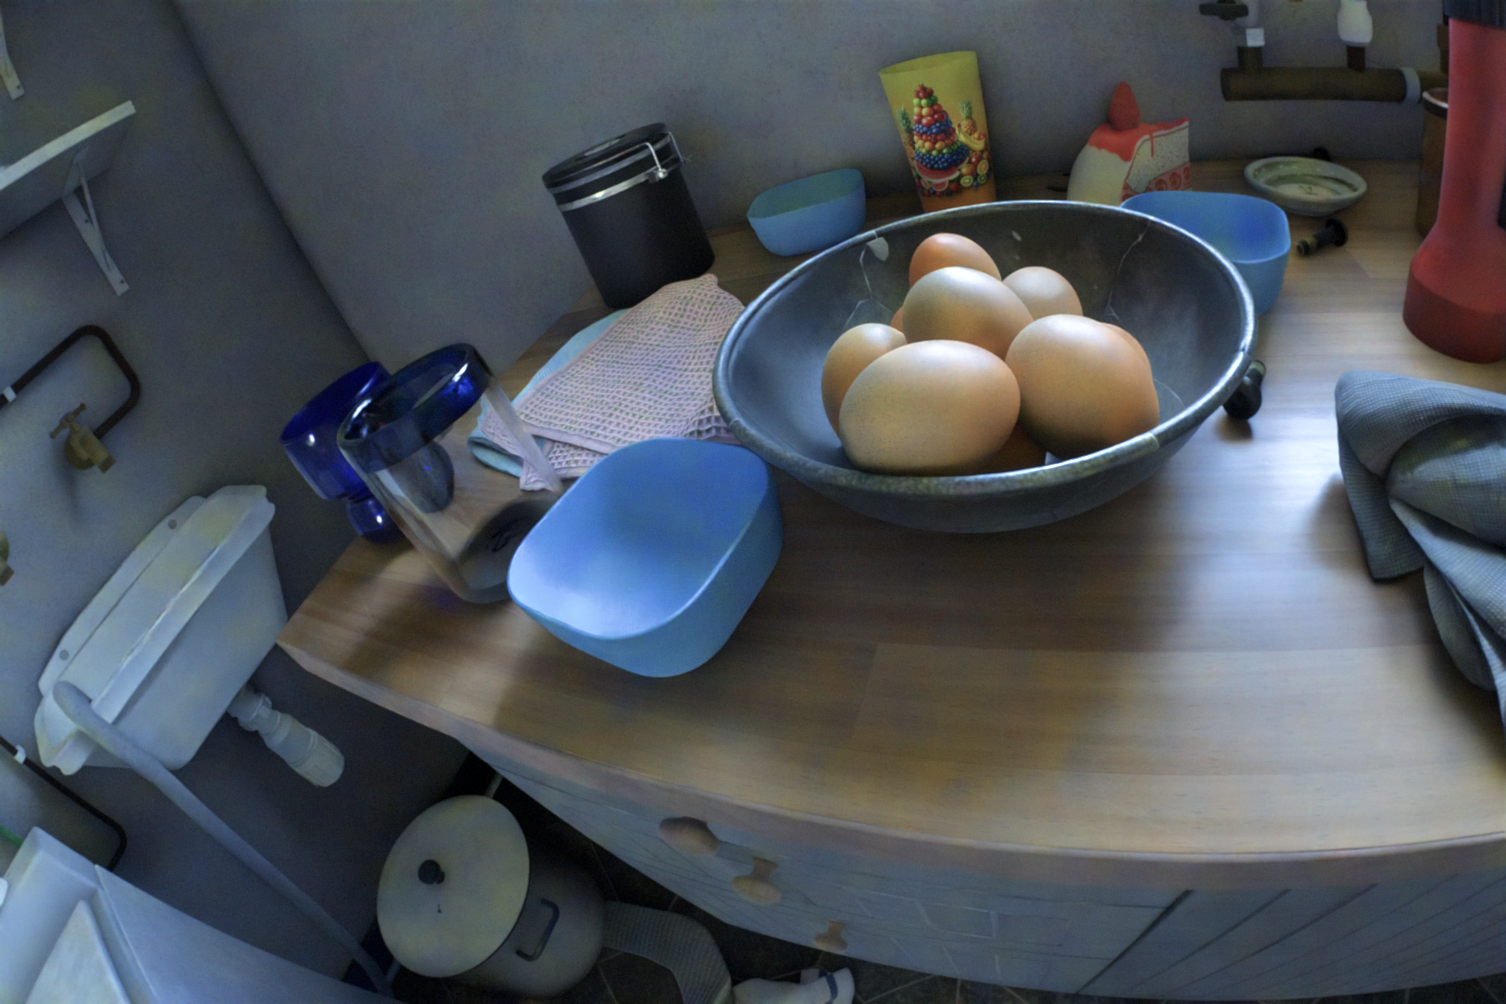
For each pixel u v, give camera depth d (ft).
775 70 1.767
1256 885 0.431
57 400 1.879
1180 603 0.614
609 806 1.352
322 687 3.120
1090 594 0.671
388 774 3.437
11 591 1.643
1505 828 0.271
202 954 1.559
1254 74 1.056
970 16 1.470
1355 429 0.542
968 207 1.036
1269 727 0.472
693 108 1.936
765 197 1.834
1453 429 0.469
